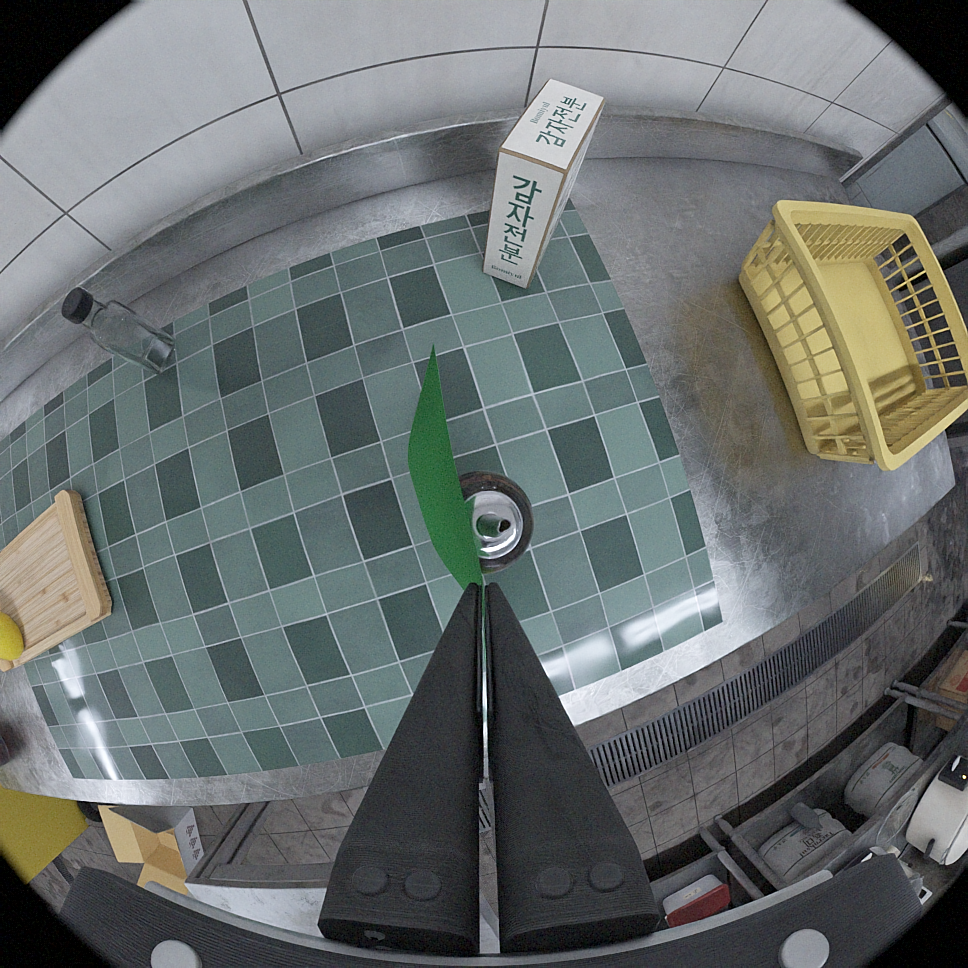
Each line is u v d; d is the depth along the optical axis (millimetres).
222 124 237
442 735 65
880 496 426
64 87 97
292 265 378
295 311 376
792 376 393
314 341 376
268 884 327
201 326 366
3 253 187
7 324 268
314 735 357
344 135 318
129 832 887
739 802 1258
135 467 354
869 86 239
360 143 309
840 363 309
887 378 433
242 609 358
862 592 1343
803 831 1026
